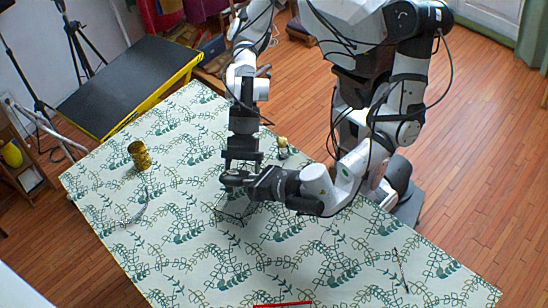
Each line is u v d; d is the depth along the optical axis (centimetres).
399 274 120.0
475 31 311.6
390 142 110.4
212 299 123.1
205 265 130.7
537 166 227.1
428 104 270.6
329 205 105.8
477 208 217.2
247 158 126.5
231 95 125.5
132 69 228.4
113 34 322.0
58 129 304.9
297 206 105.1
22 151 251.3
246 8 140.1
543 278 183.9
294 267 126.6
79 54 275.0
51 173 276.5
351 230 131.9
